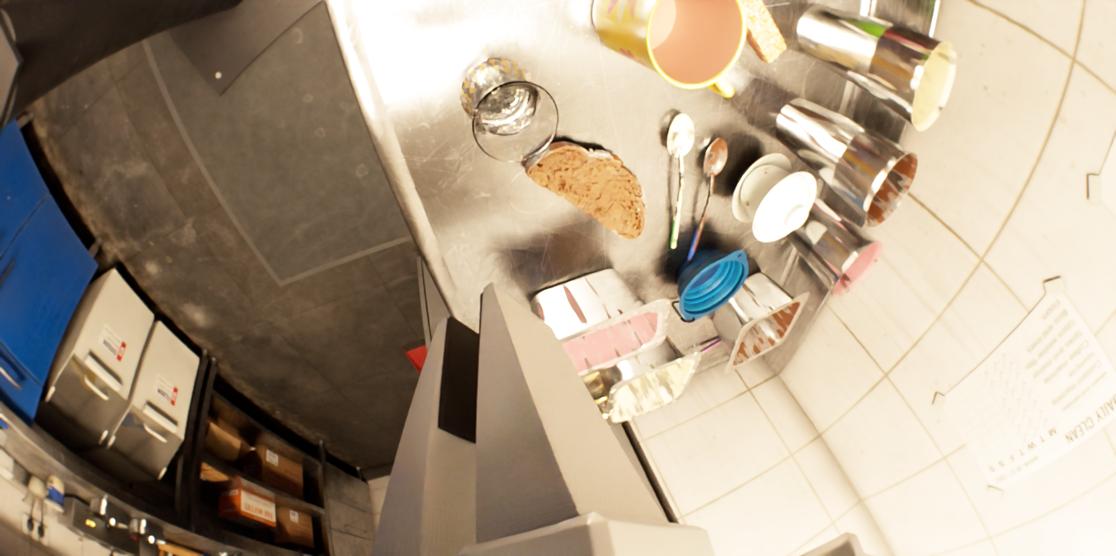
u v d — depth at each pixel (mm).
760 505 679
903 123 381
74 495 372
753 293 633
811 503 655
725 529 656
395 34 245
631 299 459
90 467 423
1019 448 253
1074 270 177
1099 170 118
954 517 362
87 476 383
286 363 1566
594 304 461
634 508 53
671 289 608
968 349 361
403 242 1399
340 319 1524
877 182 312
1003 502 263
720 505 695
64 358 469
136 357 818
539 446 51
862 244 406
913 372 474
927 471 441
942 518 390
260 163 969
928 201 392
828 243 440
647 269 550
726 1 227
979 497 316
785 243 649
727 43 253
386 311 1594
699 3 258
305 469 1935
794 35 355
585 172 384
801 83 409
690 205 491
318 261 1297
